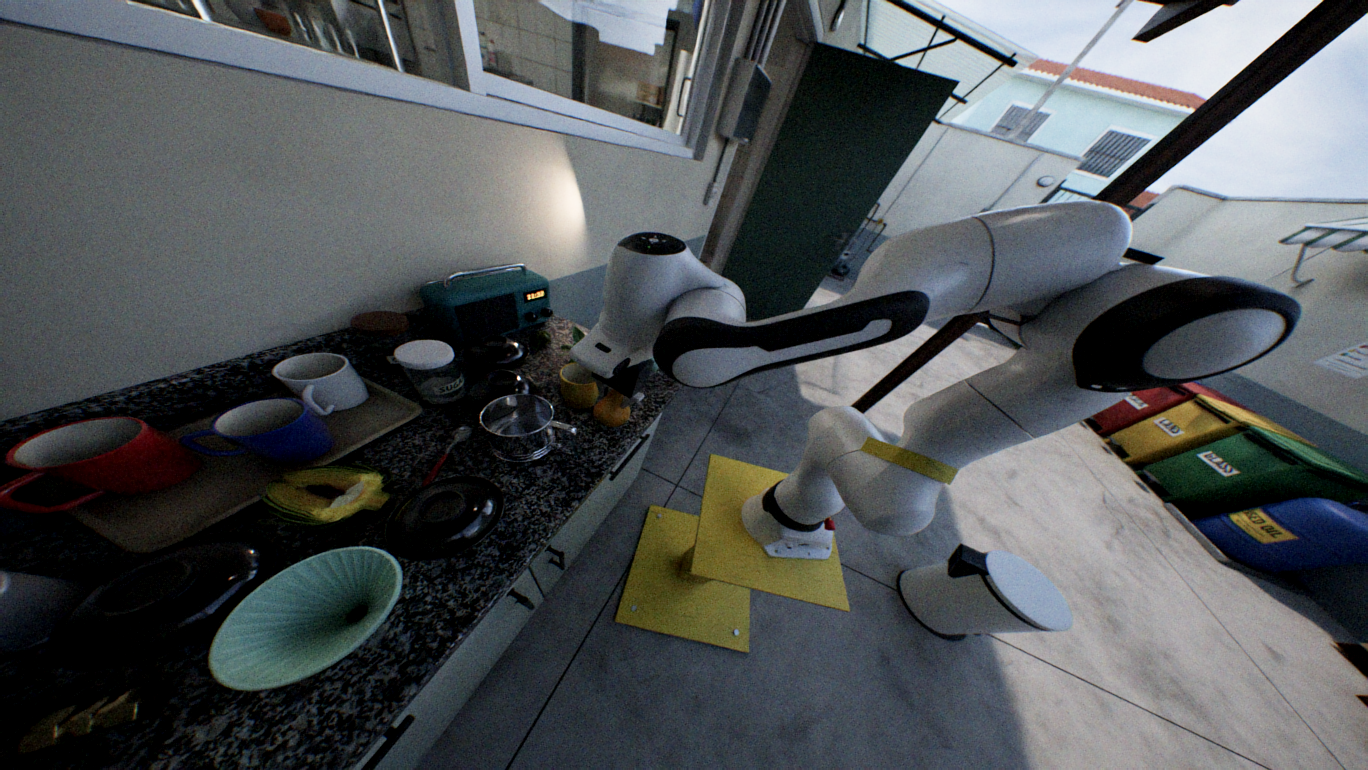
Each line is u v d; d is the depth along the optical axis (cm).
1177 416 254.4
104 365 36.3
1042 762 99.1
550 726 80.7
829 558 69.2
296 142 39.6
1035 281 26.3
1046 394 33.4
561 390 59.9
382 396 53.8
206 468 39.8
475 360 58.3
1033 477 220.4
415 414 51.4
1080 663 126.4
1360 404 212.9
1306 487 196.0
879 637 115.9
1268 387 253.6
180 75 31.2
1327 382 229.7
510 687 84.2
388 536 34.6
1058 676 120.4
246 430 40.2
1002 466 221.8
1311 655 157.7
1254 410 253.4
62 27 27.6
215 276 39.8
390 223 52.6
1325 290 255.2
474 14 50.6
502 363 59.5
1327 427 219.3
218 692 27.4
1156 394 275.5
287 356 48.8
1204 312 21.9
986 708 106.7
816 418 55.1
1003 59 185.4
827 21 177.1
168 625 25.2
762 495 70.0
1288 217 301.8
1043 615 94.9
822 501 54.4
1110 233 24.2
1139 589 164.1
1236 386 270.0
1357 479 183.1
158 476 35.7
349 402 49.8
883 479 41.9
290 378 46.3
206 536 30.9
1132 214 394.9
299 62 38.9
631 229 117.6
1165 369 24.3
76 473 31.1
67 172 29.2
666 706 88.5
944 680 110.1
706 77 116.9
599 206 95.3
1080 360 27.9
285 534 36.8
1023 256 25.3
